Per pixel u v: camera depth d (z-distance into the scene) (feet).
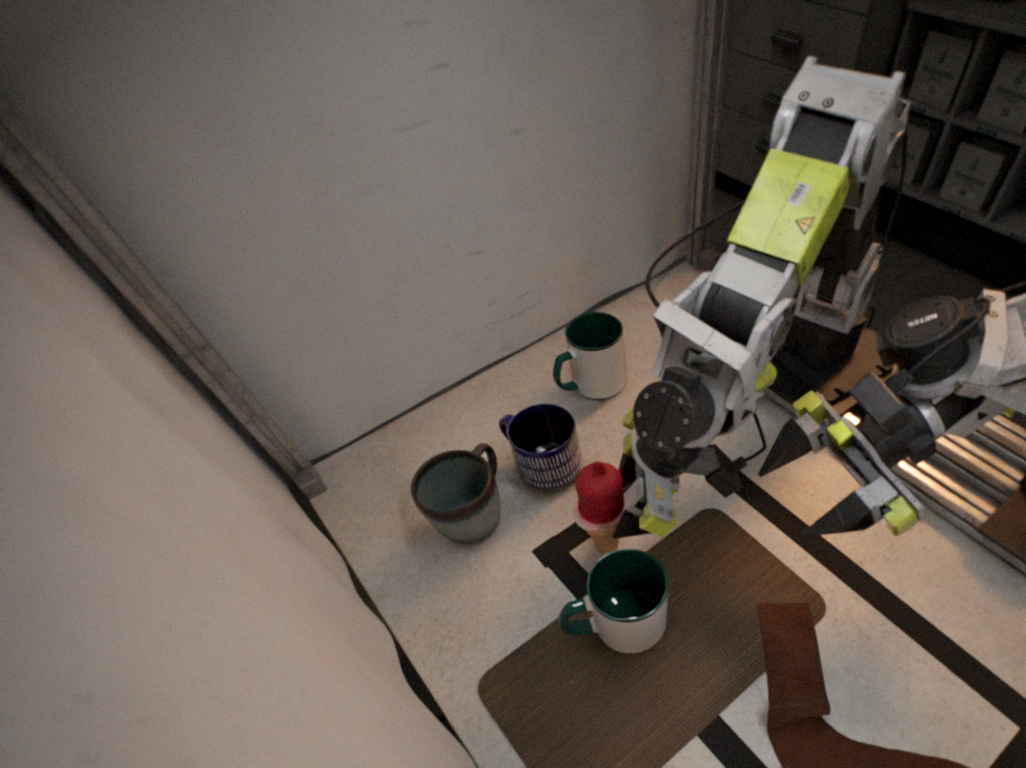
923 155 6.944
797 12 6.268
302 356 2.185
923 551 2.111
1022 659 1.867
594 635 1.981
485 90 1.994
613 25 2.147
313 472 2.369
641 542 2.197
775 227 1.404
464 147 2.073
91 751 0.413
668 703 1.837
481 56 1.918
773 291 1.389
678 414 1.376
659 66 2.371
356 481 2.444
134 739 0.462
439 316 2.468
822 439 1.757
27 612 0.444
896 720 1.781
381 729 1.109
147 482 0.924
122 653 0.521
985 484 2.216
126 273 1.613
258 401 2.137
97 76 1.402
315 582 1.522
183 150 1.591
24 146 1.327
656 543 2.179
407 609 2.087
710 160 2.755
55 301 1.090
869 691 1.835
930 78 6.315
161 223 1.663
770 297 1.390
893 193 7.395
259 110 1.643
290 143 1.741
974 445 2.379
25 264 1.062
